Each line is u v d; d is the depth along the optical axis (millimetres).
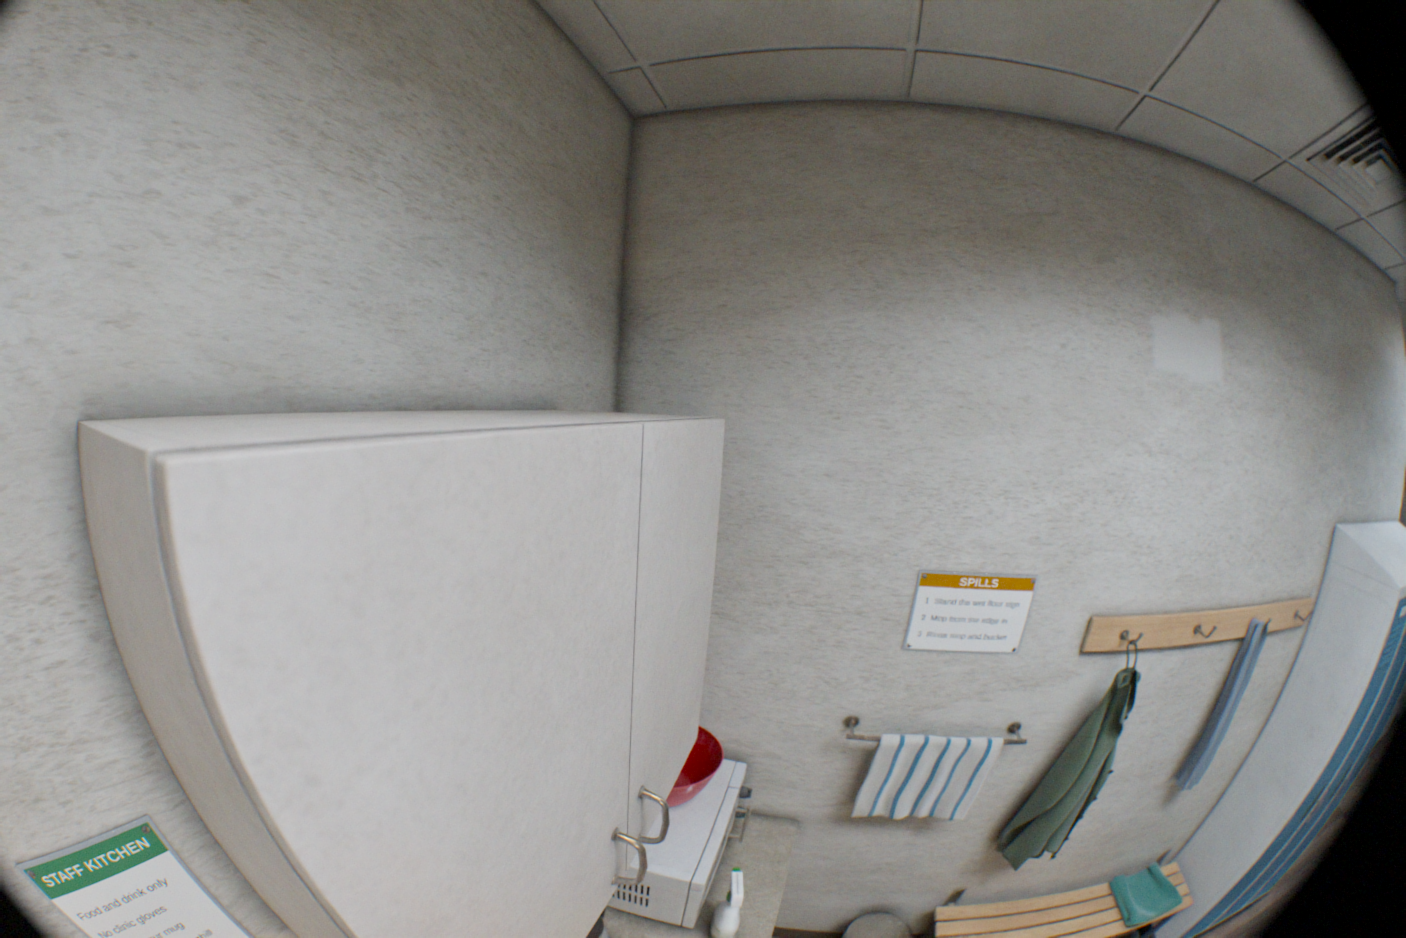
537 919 290
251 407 379
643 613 512
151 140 207
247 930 208
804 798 1118
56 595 174
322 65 346
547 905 310
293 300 410
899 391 997
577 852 374
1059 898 709
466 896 209
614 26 756
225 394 350
